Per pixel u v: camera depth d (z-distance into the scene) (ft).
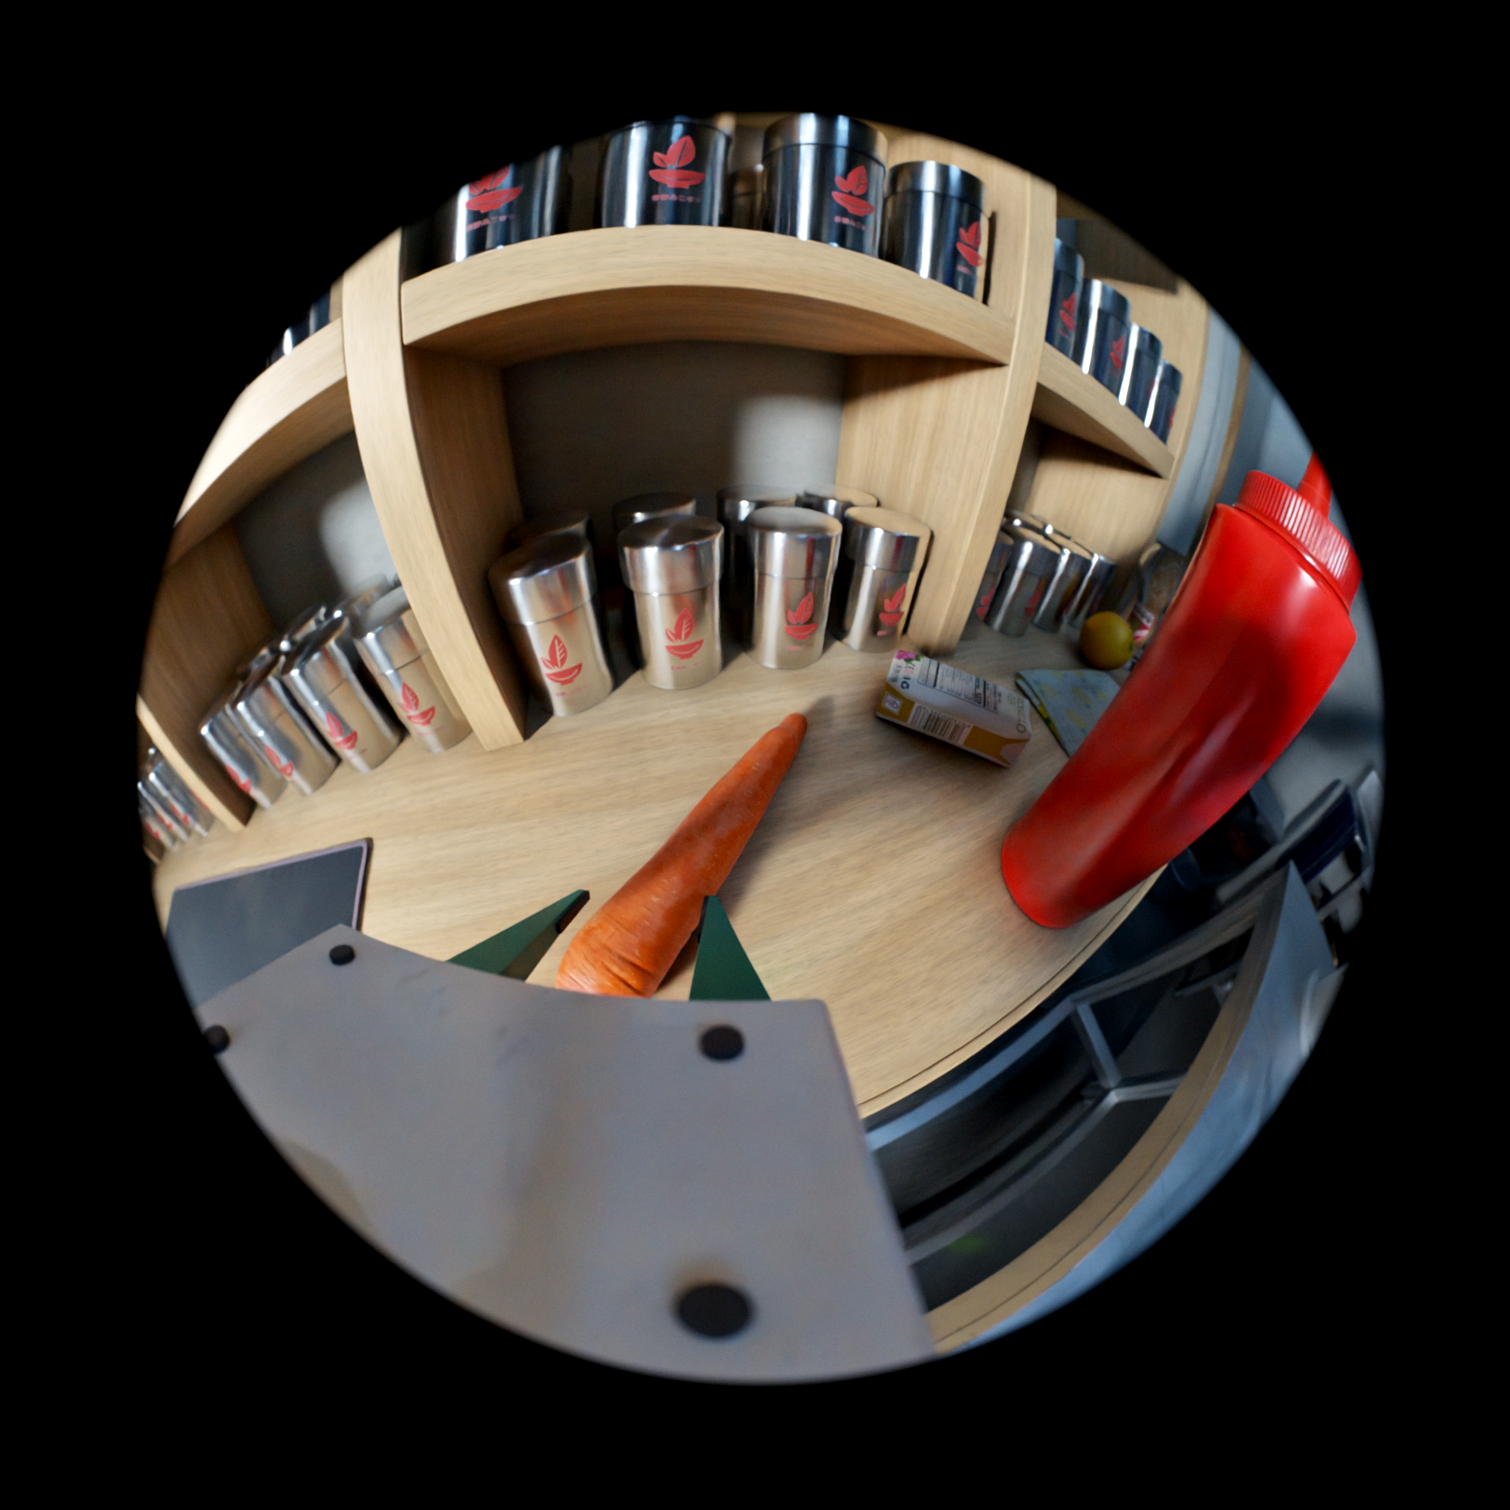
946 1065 0.420
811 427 1.058
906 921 0.576
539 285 0.226
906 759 0.800
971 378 0.563
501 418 0.678
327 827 0.569
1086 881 0.444
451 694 0.704
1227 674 0.208
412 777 0.693
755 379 0.890
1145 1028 1.904
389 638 0.523
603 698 0.870
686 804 0.706
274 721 0.463
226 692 0.386
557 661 0.731
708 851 0.541
